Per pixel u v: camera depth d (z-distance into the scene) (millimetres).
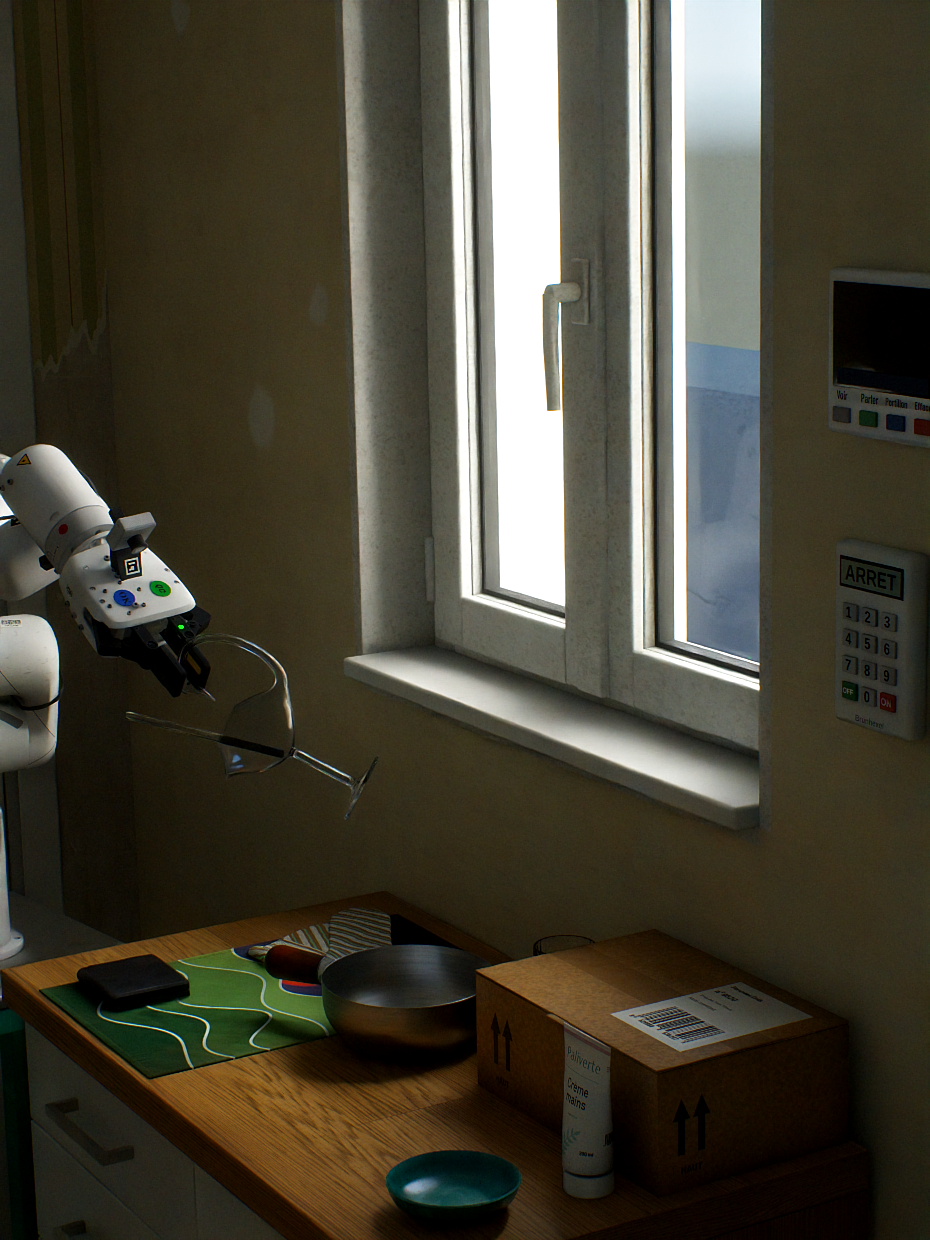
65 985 2770
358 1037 2520
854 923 2305
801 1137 2290
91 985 2733
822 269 2226
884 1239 2326
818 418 2258
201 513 3446
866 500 2214
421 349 3054
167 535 3557
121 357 3620
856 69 2153
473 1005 2523
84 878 3771
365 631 3079
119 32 3481
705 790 2459
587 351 2692
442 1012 2501
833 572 2267
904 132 2110
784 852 2384
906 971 2248
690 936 2540
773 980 2426
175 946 2894
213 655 3471
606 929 2677
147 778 3735
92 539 2364
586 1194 2214
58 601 3674
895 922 2253
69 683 3705
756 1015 2314
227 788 3487
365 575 3066
